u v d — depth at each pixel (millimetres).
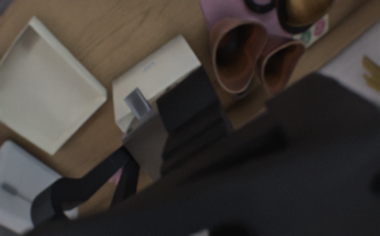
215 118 51
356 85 407
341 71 440
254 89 509
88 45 329
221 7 370
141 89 324
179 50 342
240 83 378
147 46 364
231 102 512
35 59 307
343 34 466
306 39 479
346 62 444
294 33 325
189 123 60
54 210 83
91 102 383
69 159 438
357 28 454
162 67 334
